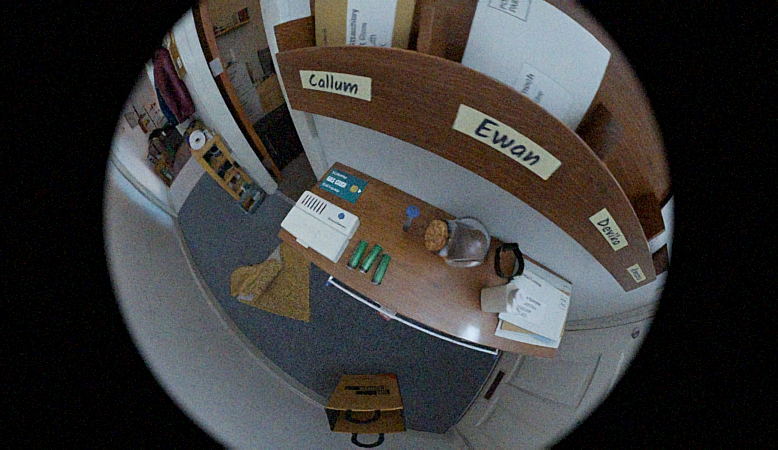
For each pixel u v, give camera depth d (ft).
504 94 0.245
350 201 1.065
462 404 2.104
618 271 0.258
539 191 0.368
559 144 0.241
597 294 0.691
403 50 0.268
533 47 0.183
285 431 0.763
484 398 1.915
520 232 0.843
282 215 3.988
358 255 0.888
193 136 1.977
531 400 0.974
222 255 3.362
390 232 0.997
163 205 2.818
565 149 0.237
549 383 0.965
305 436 0.851
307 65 0.376
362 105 0.451
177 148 5.807
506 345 0.697
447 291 0.861
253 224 3.830
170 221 3.003
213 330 1.822
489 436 0.868
